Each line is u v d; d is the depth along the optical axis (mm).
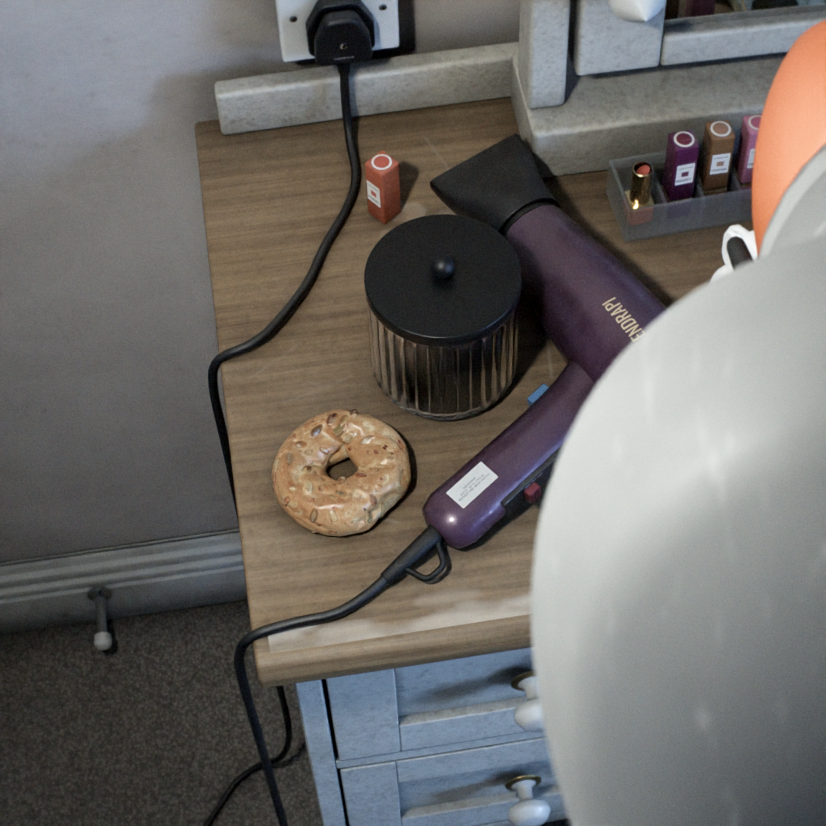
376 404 1162
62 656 1905
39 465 1686
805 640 285
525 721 1148
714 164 1205
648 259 1225
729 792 302
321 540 1106
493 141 1290
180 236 1442
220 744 1843
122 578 1859
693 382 305
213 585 1901
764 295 313
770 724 293
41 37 1235
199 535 1838
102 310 1506
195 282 1495
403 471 1109
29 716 1865
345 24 1191
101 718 1862
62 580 1853
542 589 331
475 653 1079
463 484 1086
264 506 1120
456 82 1290
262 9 1250
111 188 1380
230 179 1276
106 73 1276
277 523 1113
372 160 1210
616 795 319
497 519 1089
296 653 1062
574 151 1246
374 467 1104
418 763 1263
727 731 297
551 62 1200
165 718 1861
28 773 1827
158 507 1783
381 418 1156
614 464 311
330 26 1191
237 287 1220
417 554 1081
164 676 1889
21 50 1242
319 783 1266
